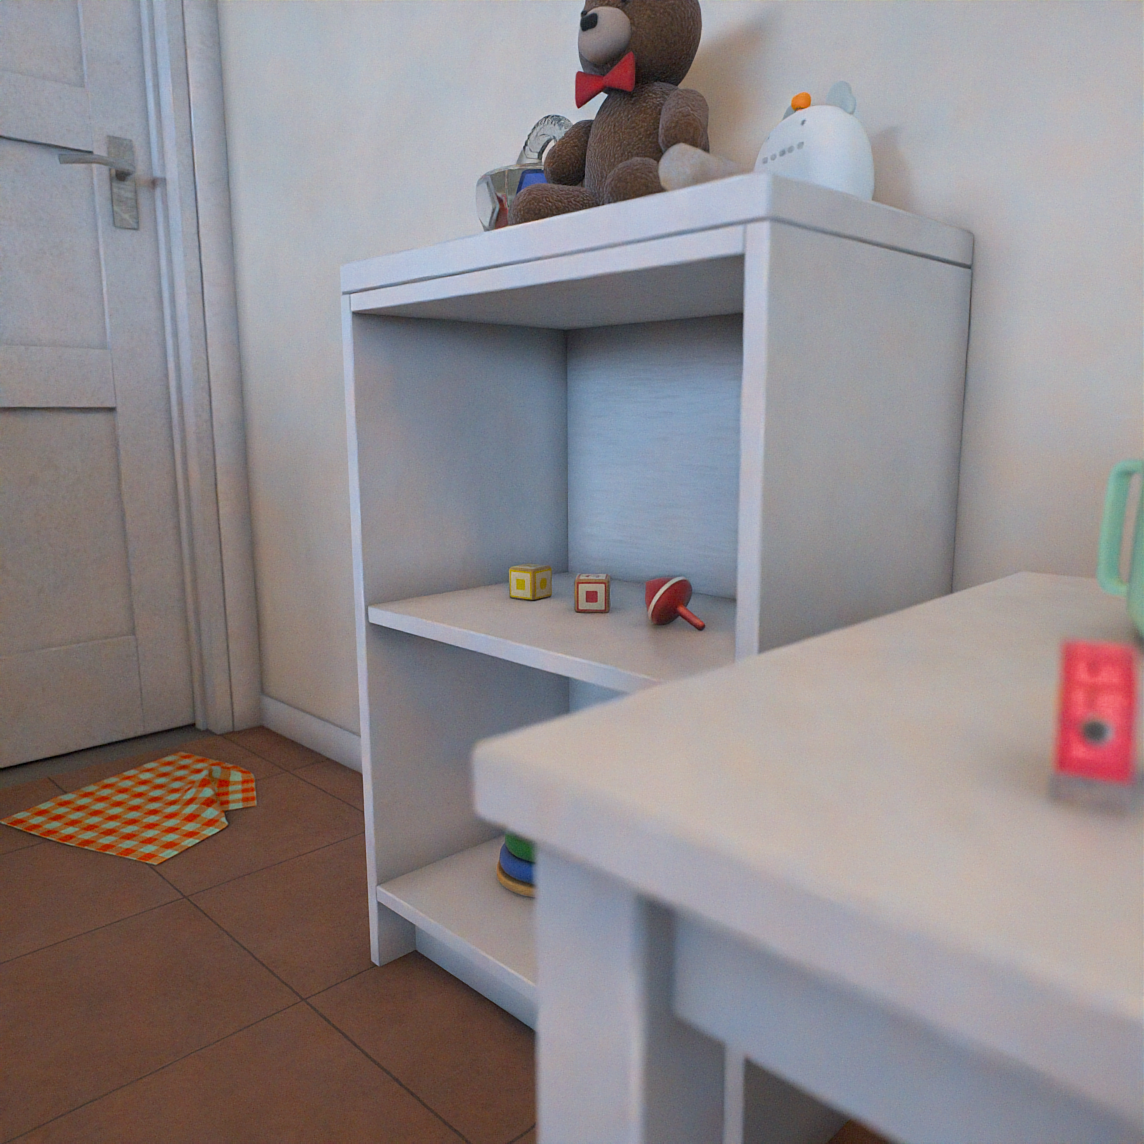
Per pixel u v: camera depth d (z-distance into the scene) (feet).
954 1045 0.870
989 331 2.566
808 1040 0.989
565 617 2.975
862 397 2.235
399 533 3.247
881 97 2.698
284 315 5.268
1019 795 0.998
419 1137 2.606
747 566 2.034
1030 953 0.707
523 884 3.267
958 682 1.415
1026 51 2.415
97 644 5.584
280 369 5.376
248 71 5.218
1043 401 2.490
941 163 2.601
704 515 3.314
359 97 4.505
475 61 3.895
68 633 5.506
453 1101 2.742
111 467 5.565
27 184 5.093
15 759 5.345
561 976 1.177
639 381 3.451
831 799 0.990
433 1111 2.703
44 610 5.401
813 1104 2.489
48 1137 2.614
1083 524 2.457
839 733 1.194
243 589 5.895
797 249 1.974
